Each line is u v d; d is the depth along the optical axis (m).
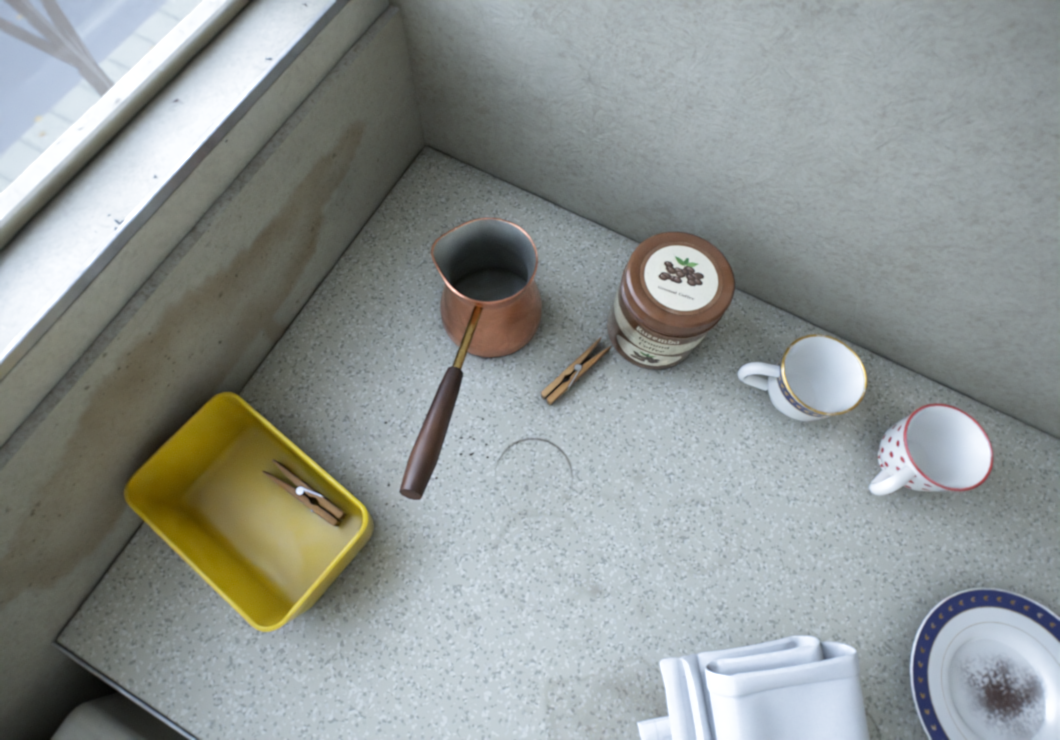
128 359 0.344
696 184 0.429
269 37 0.370
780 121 0.349
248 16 0.376
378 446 0.451
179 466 0.409
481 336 0.448
